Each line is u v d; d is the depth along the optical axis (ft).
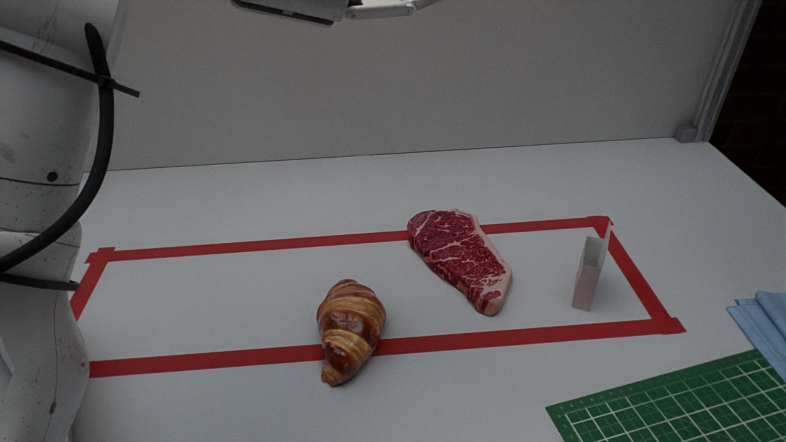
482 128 3.422
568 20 3.052
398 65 3.124
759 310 2.288
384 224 2.866
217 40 2.949
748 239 2.709
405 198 3.060
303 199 3.071
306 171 3.316
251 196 3.106
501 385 2.040
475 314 2.334
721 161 3.320
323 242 2.752
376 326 2.110
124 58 2.964
